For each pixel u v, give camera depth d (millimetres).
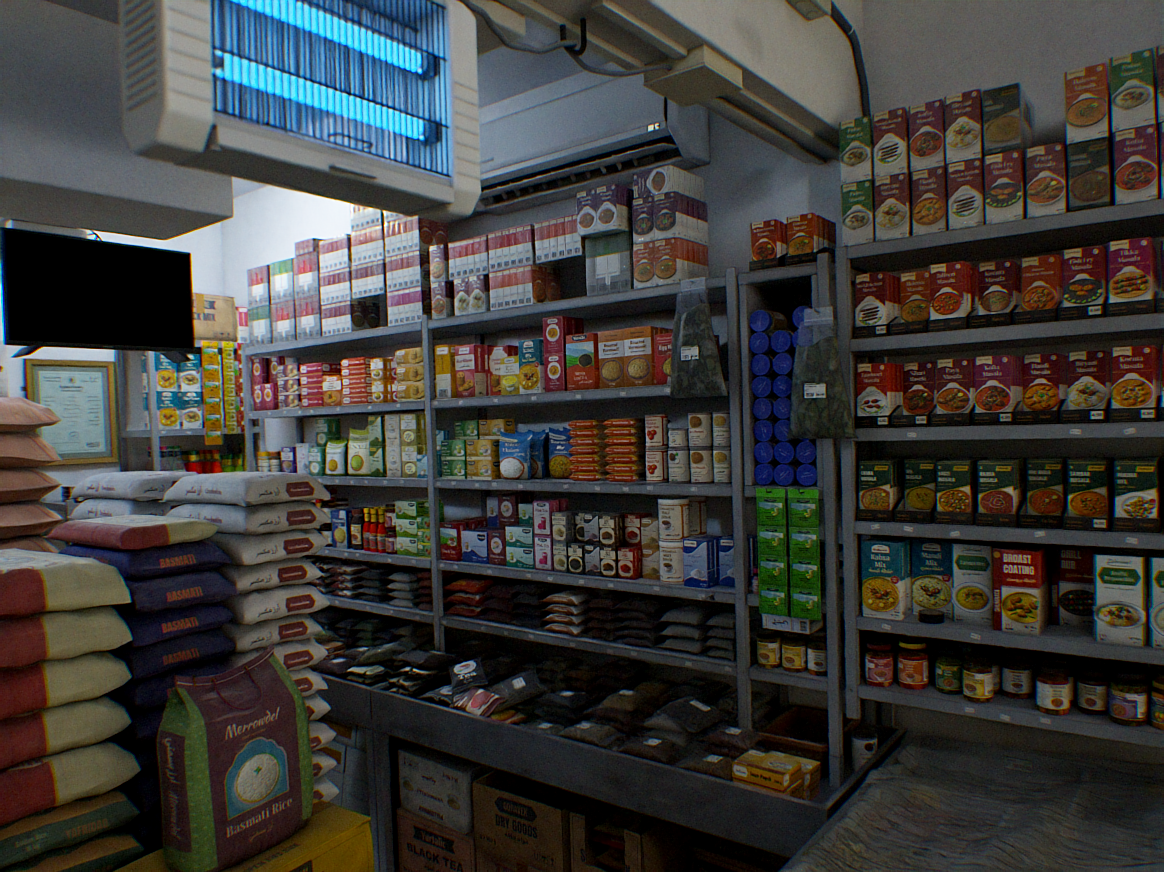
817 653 2367
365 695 3089
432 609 3363
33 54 1525
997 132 2012
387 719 3017
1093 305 1901
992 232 2020
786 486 2383
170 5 886
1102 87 1873
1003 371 2039
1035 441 2266
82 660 1770
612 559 2788
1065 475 2088
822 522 2649
